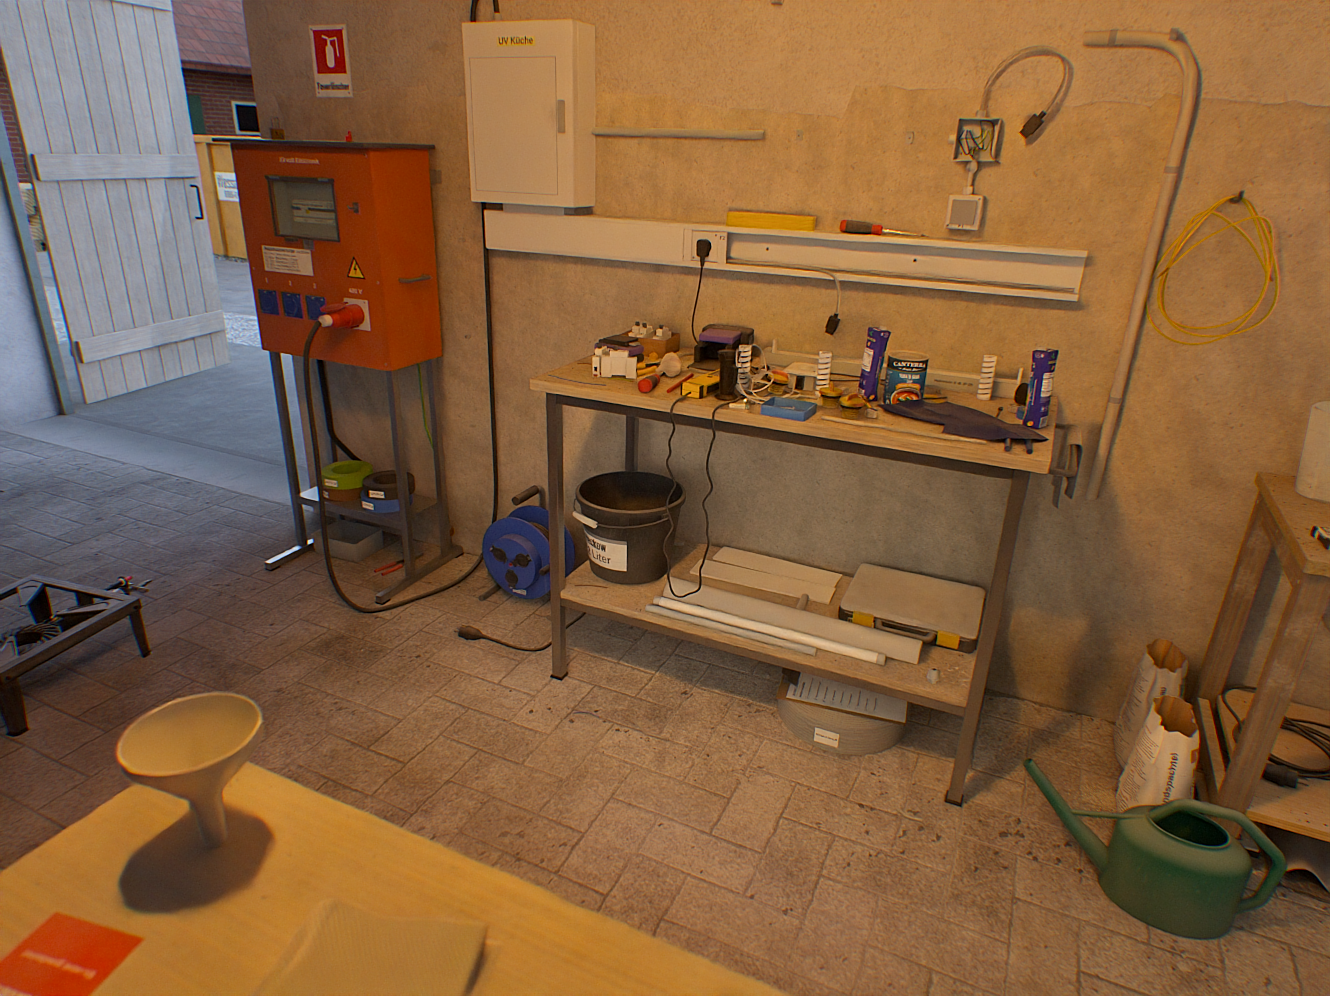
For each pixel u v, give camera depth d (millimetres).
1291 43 1641
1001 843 1836
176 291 4926
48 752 2016
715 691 2321
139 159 4555
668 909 1651
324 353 2612
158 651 2422
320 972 575
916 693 1894
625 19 2174
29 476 3613
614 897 1674
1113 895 1690
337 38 2559
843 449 1774
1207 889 1576
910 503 2281
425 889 657
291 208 2504
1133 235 1857
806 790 1971
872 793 1968
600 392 1949
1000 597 1732
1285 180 1714
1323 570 1466
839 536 2403
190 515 3292
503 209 2444
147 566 2894
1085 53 1786
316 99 2669
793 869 1752
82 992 569
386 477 2893
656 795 1941
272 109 2759
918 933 1617
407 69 2495
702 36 2106
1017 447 1646
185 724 694
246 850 688
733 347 2139
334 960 583
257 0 2641
